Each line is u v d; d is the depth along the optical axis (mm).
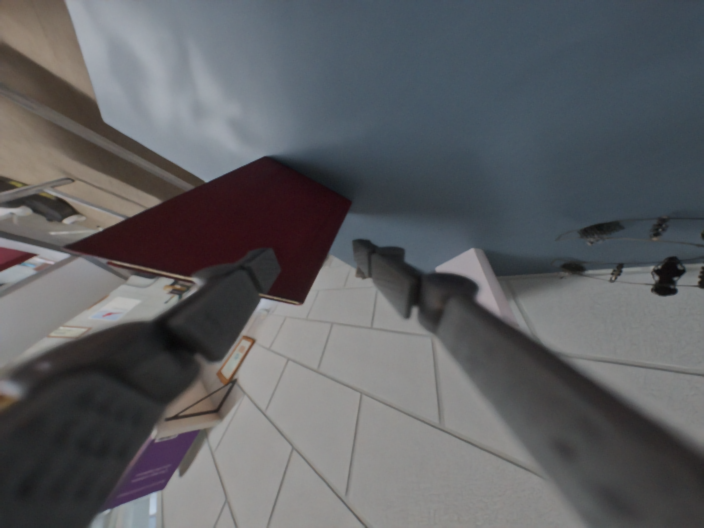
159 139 213
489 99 132
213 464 527
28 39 617
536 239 271
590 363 259
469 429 283
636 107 124
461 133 156
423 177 203
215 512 426
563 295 329
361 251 94
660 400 212
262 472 427
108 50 142
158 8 117
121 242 98
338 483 331
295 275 143
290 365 628
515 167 175
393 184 218
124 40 135
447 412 311
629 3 90
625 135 139
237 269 68
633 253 264
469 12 100
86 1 119
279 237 155
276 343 777
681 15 91
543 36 103
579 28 99
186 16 118
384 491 290
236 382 755
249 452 484
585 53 106
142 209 1686
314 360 578
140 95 170
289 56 128
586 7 93
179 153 228
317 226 188
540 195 200
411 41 113
